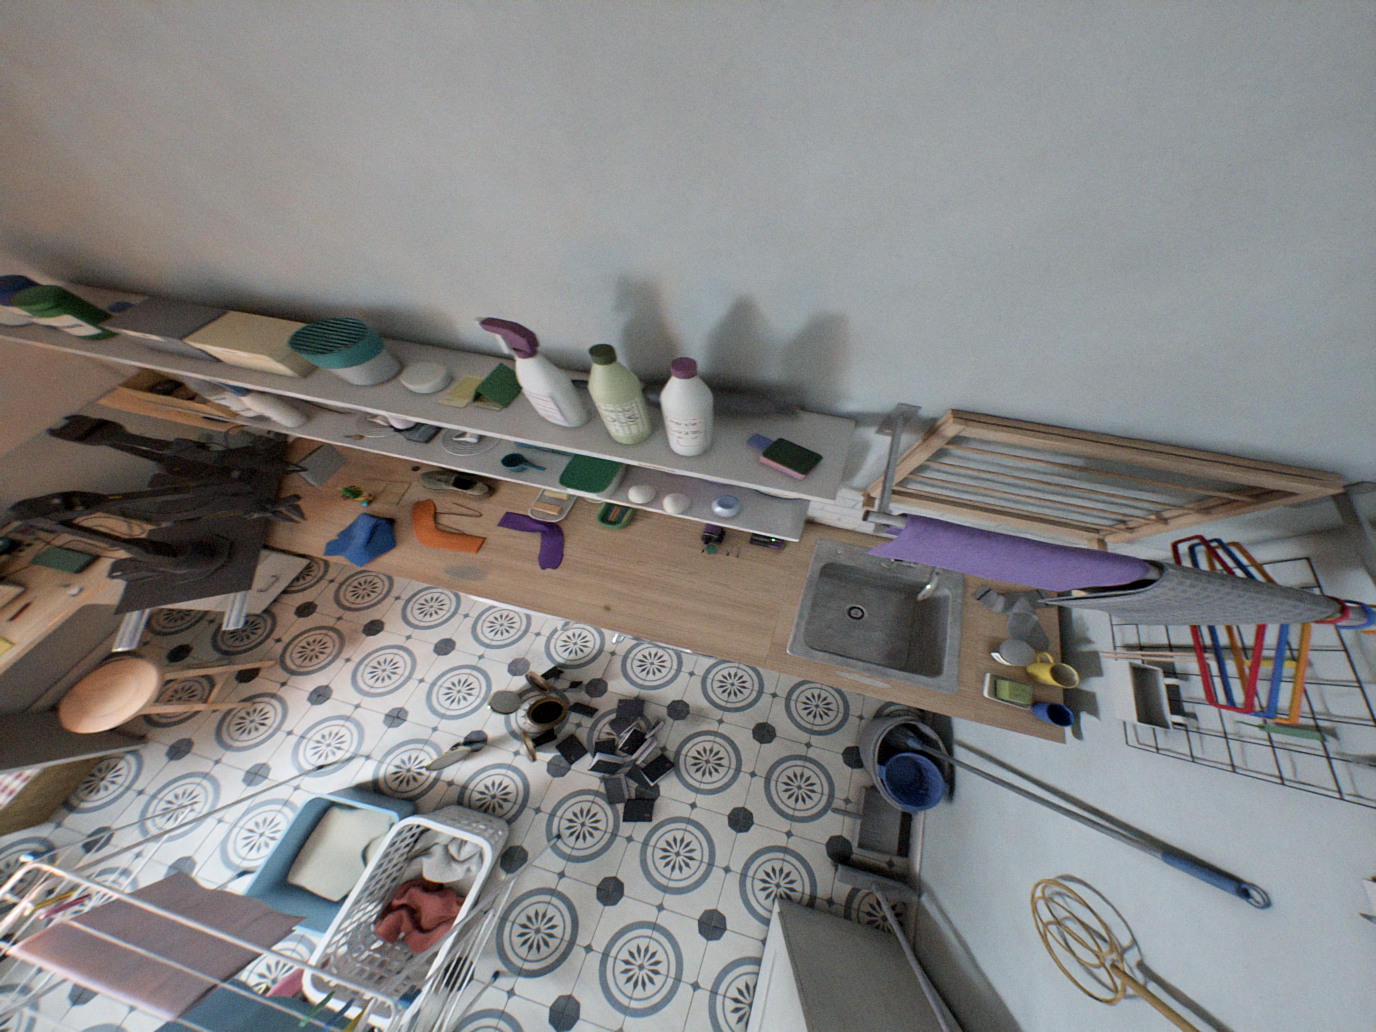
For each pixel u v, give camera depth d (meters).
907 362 0.652
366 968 1.428
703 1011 1.430
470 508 1.513
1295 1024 0.645
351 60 0.433
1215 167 0.356
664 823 1.700
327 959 1.492
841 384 0.739
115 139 0.601
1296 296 0.436
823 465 0.768
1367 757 0.669
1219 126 0.333
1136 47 0.305
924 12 0.313
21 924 1.535
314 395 0.857
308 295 0.867
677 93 0.395
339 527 1.470
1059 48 0.314
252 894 1.494
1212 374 0.546
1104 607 0.694
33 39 0.490
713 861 1.638
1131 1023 0.832
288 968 1.479
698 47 0.361
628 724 1.851
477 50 0.400
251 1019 0.985
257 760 1.808
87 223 0.809
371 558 1.391
